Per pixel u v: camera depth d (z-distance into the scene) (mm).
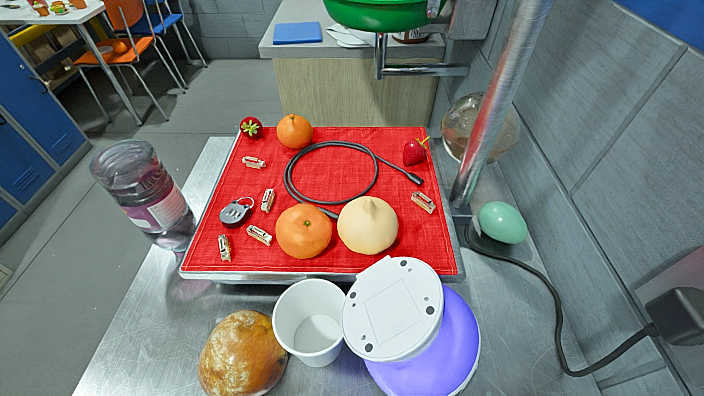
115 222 1691
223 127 2271
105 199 1806
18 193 1661
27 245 1597
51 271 1495
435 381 277
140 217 385
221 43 2921
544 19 286
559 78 441
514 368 377
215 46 2943
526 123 526
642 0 313
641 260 311
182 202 421
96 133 2241
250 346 342
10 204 1623
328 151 522
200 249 396
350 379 372
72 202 1794
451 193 481
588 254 383
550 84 462
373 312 304
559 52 442
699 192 259
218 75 2812
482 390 362
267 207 430
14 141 1639
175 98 2553
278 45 1027
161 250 497
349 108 1189
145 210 378
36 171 1750
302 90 1138
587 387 363
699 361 249
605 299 356
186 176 1928
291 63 1064
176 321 421
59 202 1795
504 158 604
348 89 1131
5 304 1387
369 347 278
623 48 335
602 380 359
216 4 2677
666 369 285
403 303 293
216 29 2829
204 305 435
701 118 258
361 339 289
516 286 448
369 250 352
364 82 1109
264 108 2436
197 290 450
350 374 375
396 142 538
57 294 1416
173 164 2005
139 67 2939
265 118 2343
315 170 492
